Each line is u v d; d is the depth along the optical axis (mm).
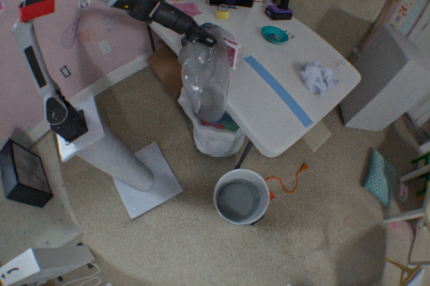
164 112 1352
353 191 1139
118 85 1452
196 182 1159
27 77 813
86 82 1253
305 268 926
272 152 469
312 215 1077
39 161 1103
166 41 658
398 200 1082
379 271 829
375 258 890
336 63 626
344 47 1316
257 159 1231
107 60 1240
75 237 941
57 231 935
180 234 1023
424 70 577
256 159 1231
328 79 535
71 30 844
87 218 1011
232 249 994
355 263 900
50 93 312
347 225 1034
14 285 357
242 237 1026
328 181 1174
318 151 1266
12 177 686
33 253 436
